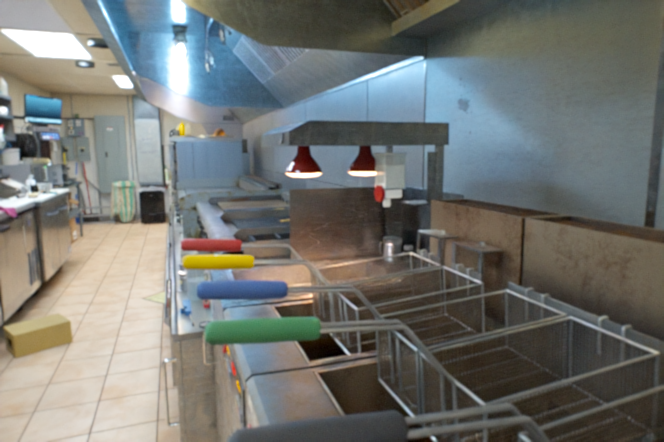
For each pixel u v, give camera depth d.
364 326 0.603
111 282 4.701
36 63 5.438
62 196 4.922
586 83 1.175
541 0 1.300
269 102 4.190
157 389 2.592
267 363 0.925
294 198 1.722
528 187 1.386
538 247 1.010
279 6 1.675
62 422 2.281
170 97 6.363
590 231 0.882
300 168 1.451
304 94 3.481
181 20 3.438
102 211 8.801
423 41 1.889
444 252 1.326
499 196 1.511
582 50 1.181
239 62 4.055
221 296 0.706
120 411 2.375
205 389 1.807
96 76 6.401
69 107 8.390
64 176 6.523
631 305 0.810
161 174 8.841
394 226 1.882
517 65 1.402
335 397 0.914
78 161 8.553
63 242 4.940
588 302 0.894
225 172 5.301
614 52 1.097
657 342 0.711
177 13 3.262
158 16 3.332
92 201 8.719
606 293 0.856
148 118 8.637
